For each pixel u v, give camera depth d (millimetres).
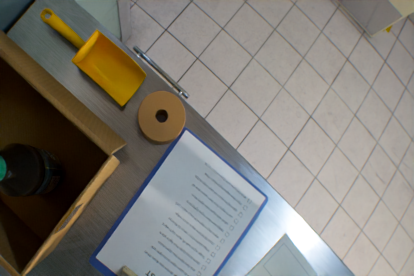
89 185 479
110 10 1197
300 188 1562
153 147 684
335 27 1616
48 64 692
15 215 663
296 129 1579
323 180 1566
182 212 672
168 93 641
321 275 671
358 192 1563
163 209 672
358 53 1609
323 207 1557
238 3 1615
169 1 1611
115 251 666
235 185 676
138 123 687
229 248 669
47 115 680
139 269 665
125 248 667
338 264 672
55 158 607
